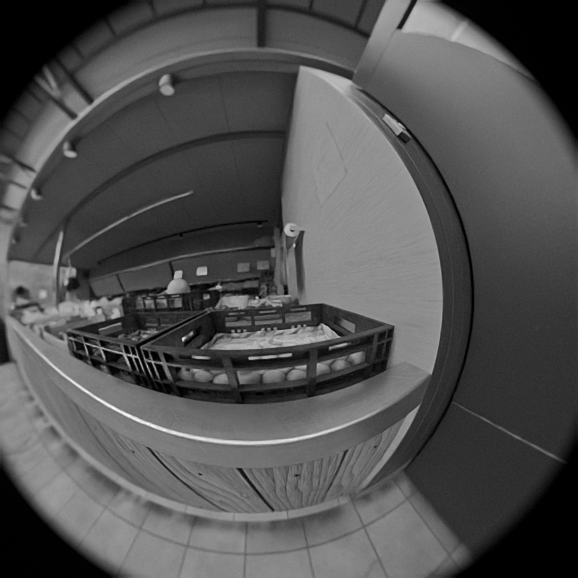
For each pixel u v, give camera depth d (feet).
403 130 0.272
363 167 0.566
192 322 0.859
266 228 9.871
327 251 1.425
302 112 1.021
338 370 0.531
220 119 1.604
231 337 1.312
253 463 0.205
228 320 1.877
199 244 9.178
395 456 0.303
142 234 6.185
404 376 0.369
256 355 0.434
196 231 8.593
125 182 2.053
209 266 9.837
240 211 7.322
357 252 0.899
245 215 7.896
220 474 0.221
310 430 0.256
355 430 0.246
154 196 3.675
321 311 1.447
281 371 0.637
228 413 0.324
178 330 0.665
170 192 3.941
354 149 0.558
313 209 1.638
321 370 0.582
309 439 0.229
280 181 4.458
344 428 0.243
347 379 0.538
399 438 0.317
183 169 3.035
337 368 0.594
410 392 0.280
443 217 0.328
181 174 3.235
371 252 0.744
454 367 0.355
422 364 0.362
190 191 4.338
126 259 7.896
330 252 1.356
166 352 0.383
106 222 3.147
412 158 0.322
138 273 8.474
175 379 0.408
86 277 5.924
